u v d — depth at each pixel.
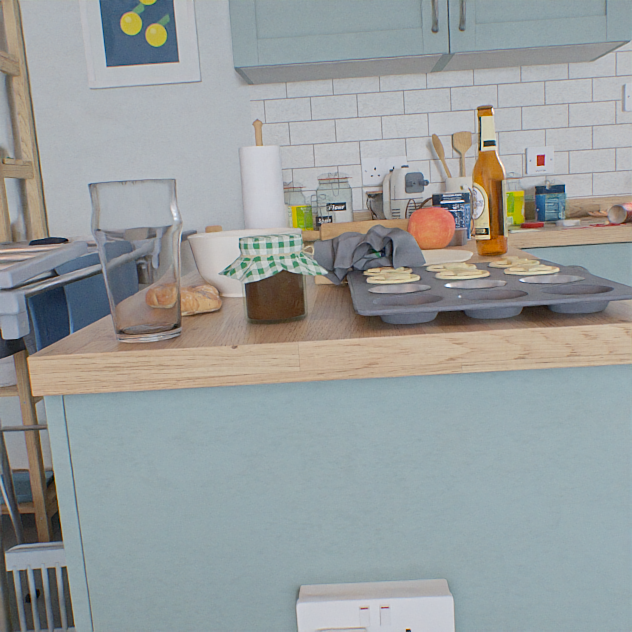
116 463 0.709
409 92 2.389
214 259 0.958
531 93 2.381
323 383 0.690
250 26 2.050
